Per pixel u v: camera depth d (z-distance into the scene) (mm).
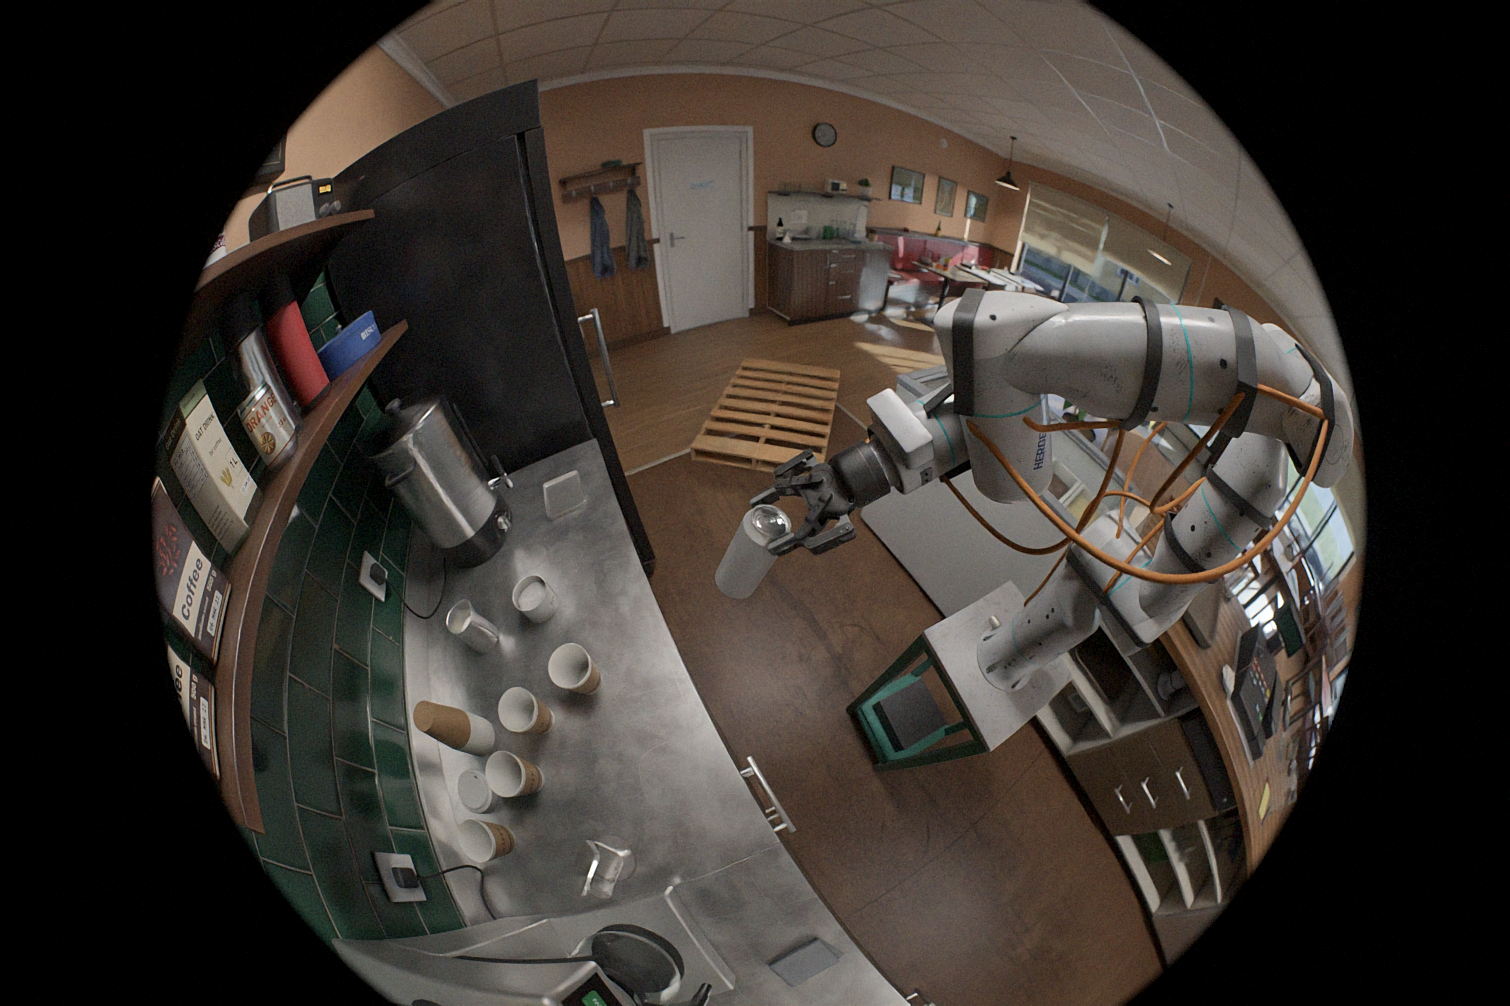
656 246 2813
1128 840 625
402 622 562
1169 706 595
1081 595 423
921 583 1681
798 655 1538
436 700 537
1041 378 236
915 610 1658
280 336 162
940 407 395
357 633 394
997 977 418
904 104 2238
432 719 380
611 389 1080
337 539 406
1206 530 203
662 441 2435
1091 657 1008
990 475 344
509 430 941
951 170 3199
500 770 435
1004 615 738
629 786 494
